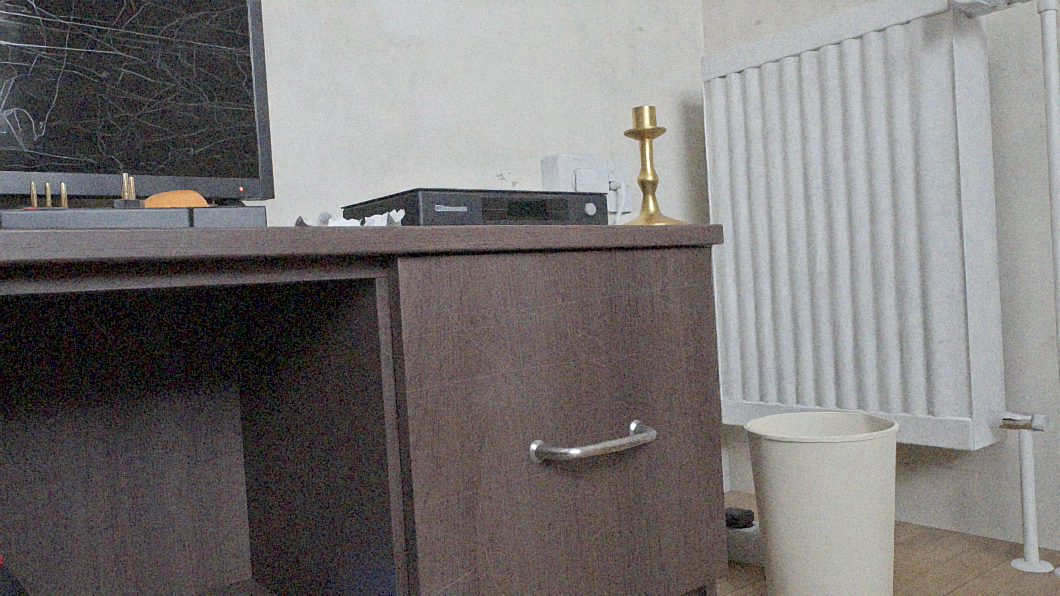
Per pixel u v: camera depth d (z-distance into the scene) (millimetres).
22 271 540
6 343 832
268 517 922
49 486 852
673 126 1476
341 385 758
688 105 1502
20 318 840
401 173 1137
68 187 752
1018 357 1147
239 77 852
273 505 908
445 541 708
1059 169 1013
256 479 944
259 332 908
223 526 959
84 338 875
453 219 796
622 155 1397
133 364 904
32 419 845
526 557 761
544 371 779
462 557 718
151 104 799
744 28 1462
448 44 1189
